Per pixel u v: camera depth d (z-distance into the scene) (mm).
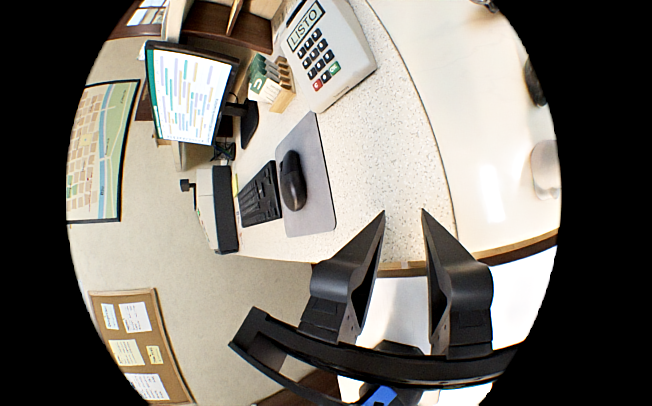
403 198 190
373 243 100
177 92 393
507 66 78
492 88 98
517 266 129
